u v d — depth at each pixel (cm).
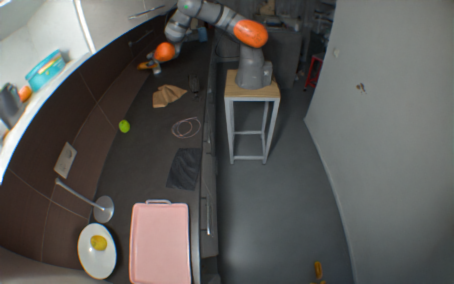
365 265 75.3
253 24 75.0
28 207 19.3
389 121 73.4
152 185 67.8
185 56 163.1
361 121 102.7
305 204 139.5
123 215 57.0
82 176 55.5
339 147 136.0
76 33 26.5
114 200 61.3
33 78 17.3
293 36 191.4
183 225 55.9
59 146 42.5
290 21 267.4
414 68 45.5
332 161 149.0
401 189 61.1
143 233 52.2
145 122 95.5
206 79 125.1
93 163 65.5
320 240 114.7
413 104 51.9
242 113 223.9
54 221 30.6
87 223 50.5
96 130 70.2
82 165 56.7
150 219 56.6
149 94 116.6
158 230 53.8
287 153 179.1
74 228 40.8
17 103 12.1
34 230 18.2
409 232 45.7
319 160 170.6
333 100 139.2
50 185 34.0
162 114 99.6
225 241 121.5
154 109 103.5
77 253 36.0
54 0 13.7
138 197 63.5
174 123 93.6
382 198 77.4
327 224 123.6
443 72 26.1
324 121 161.0
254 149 184.3
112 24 39.5
